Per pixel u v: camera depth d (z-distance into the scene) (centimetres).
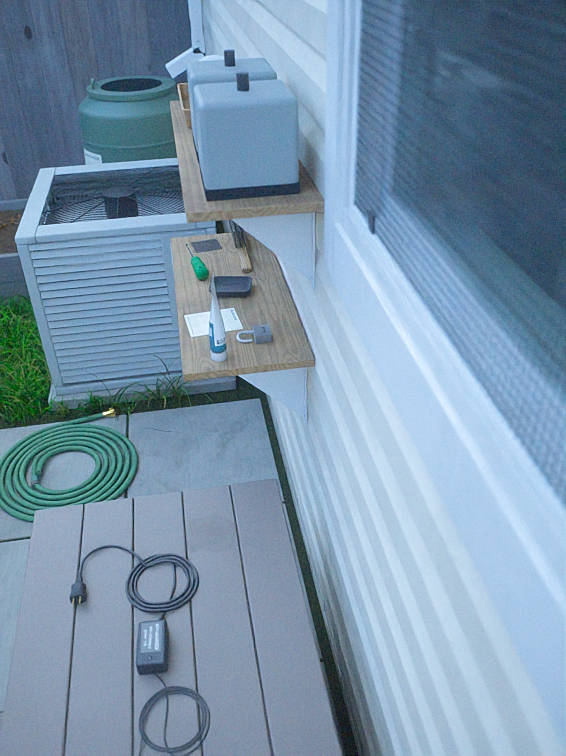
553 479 58.0
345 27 93.6
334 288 121.6
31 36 352.2
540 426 63.7
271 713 112.9
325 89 108.3
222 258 185.8
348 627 144.6
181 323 158.1
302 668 119.5
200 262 176.7
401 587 98.4
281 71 144.8
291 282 165.0
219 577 135.9
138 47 364.1
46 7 345.8
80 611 129.8
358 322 102.8
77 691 116.5
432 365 75.4
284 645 123.2
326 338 132.0
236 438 259.5
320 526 167.4
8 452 252.0
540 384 63.3
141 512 150.6
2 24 346.5
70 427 263.7
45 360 305.9
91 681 118.0
